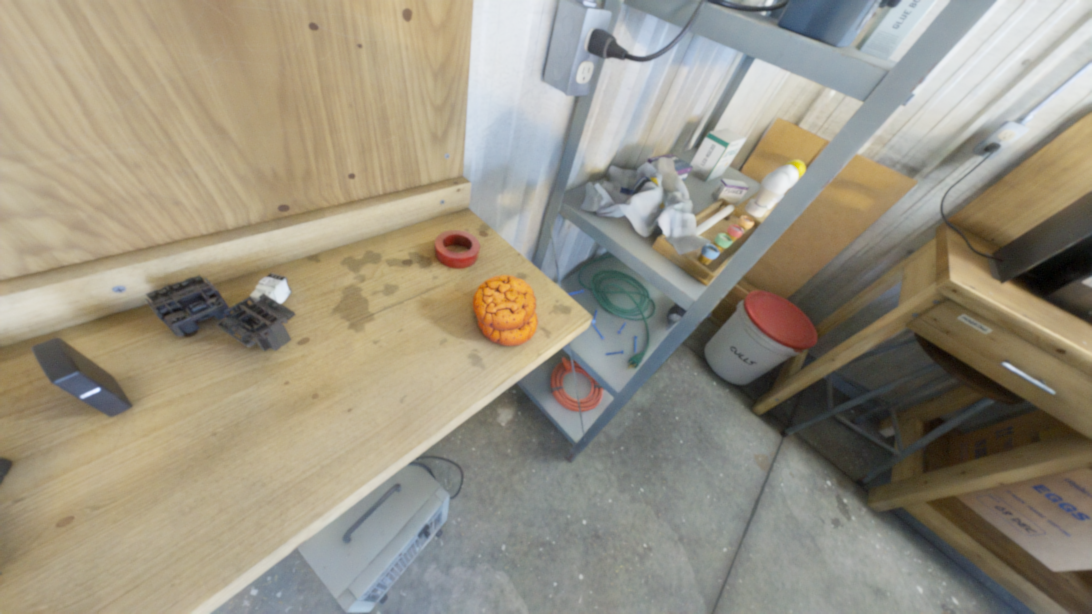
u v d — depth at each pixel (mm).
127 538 215
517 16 448
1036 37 1031
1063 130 1065
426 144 432
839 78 375
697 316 615
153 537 218
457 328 377
